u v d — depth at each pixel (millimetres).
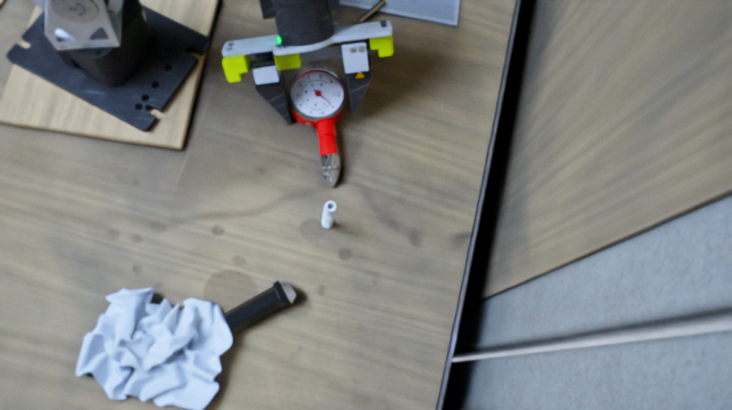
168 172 581
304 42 516
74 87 580
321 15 509
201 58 614
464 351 675
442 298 566
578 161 462
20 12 624
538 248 499
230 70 536
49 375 511
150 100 583
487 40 666
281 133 606
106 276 544
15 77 588
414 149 614
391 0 667
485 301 633
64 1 462
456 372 668
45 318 527
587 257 408
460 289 571
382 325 553
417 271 572
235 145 597
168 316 518
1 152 572
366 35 526
